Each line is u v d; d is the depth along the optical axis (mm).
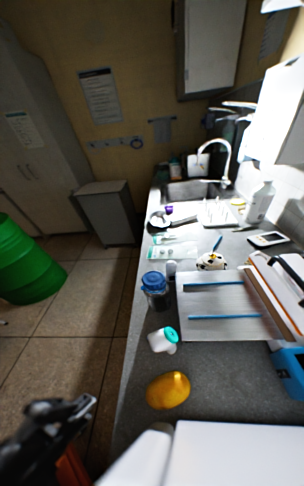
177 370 360
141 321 459
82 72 1503
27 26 1323
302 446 173
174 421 300
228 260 609
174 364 370
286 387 306
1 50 1104
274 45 680
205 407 310
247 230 746
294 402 302
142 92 1605
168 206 991
